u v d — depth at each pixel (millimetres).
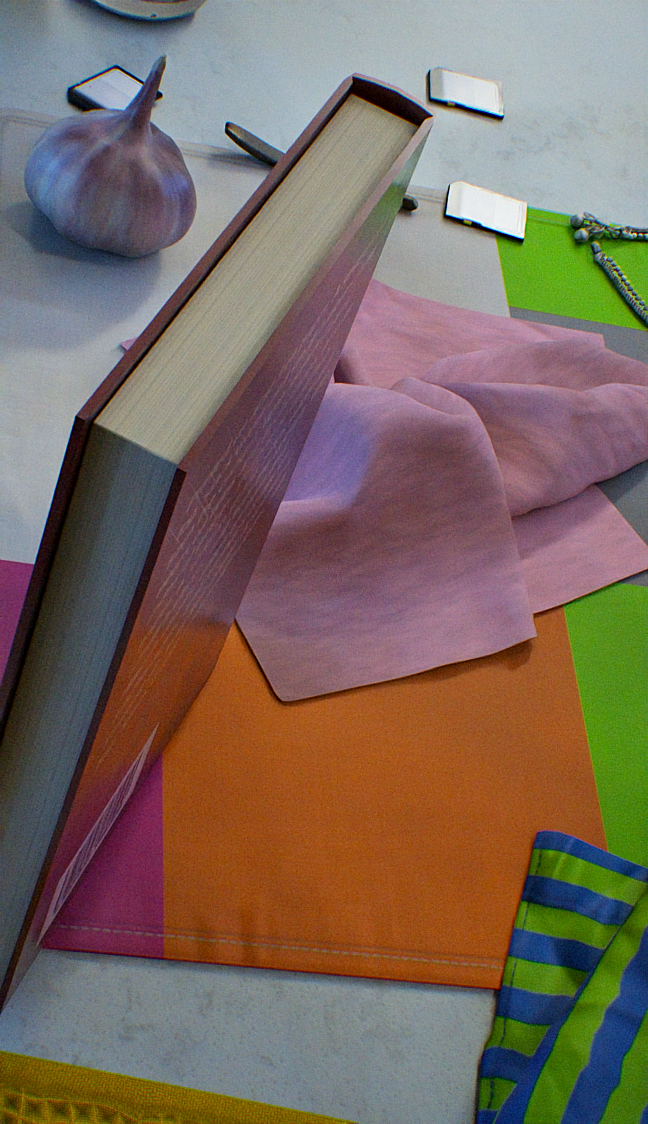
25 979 498
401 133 435
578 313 738
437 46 835
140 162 660
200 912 523
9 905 460
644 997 520
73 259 680
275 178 406
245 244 394
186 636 468
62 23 771
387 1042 515
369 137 430
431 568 618
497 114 810
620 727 608
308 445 621
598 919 553
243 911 527
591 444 660
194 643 493
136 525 363
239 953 518
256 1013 510
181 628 451
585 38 873
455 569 620
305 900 535
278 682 580
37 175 665
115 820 522
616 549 658
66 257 680
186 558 399
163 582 384
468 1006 529
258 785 555
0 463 608
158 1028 499
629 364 713
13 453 613
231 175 735
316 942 527
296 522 601
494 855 562
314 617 601
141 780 535
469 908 548
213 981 512
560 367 696
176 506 352
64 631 390
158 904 521
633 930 538
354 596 610
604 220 785
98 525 367
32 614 386
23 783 427
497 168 789
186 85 767
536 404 656
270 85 783
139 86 753
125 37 777
